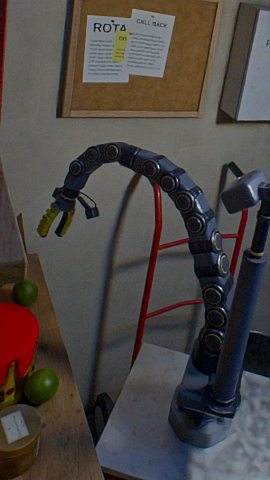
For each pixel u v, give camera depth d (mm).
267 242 2248
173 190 1132
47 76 1488
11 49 1411
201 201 1141
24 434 973
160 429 1206
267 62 1733
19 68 1439
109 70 1564
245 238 2165
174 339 2149
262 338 2311
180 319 2126
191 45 1686
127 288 1920
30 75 1462
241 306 1014
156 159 1156
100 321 1906
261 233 979
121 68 1583
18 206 1579
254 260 988
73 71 1499
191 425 1183
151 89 1664
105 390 2041
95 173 1681
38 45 1445
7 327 1131
